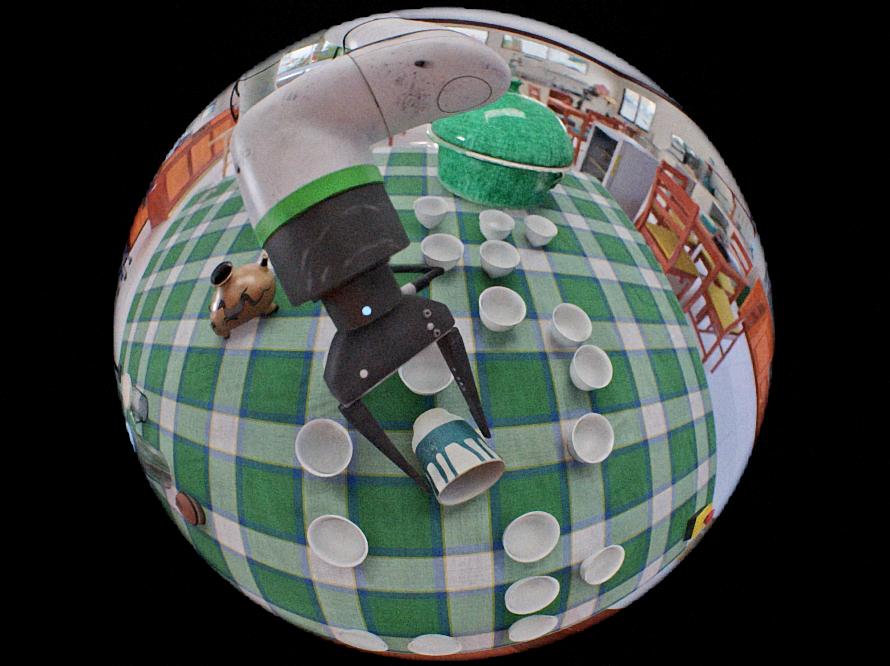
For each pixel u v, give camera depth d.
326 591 0.217
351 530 0.272
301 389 0.374
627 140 1.412
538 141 0.469
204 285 0.449
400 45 0.103
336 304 0.192
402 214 0.595
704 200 2.171
